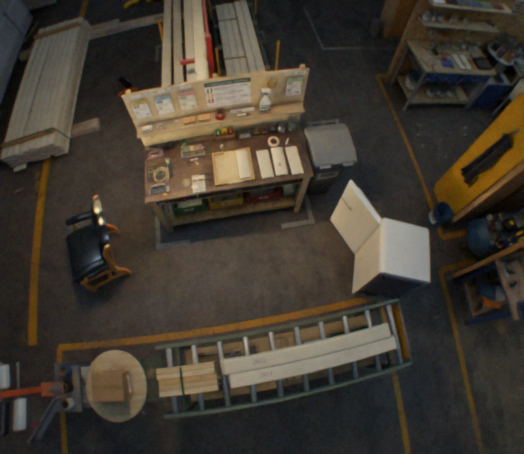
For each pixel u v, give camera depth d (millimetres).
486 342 3212
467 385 3038
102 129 4274
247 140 3109
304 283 3507
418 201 3897
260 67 4153
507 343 3195
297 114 3072
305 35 5051
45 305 3346
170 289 3465
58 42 4592
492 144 2628
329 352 2428
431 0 3125
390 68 4401
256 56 4240
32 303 3346
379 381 3106
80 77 4560
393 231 2786
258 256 3616
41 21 5447
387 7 4701
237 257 3609
